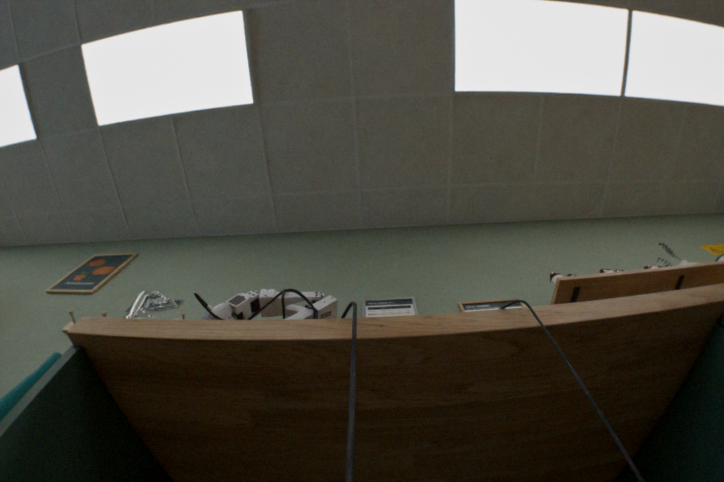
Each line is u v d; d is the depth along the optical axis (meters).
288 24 1.825
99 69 1.891
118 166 2.189
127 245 2.337
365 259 1.953
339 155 2.158
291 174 2.214
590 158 2.123
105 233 2.418
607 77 1.878
